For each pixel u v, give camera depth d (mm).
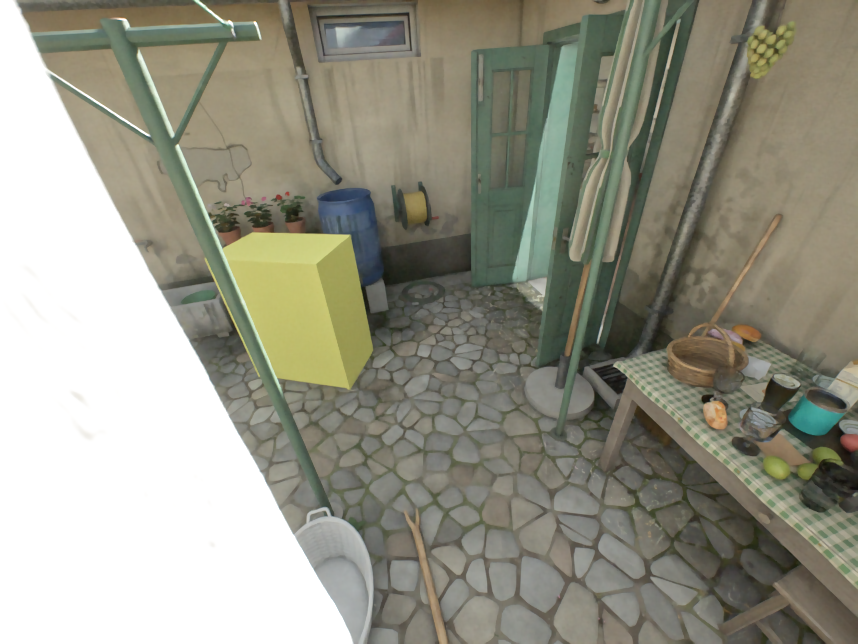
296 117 2858
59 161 159
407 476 1953
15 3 1854
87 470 157
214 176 2918
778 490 1023
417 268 3886
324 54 2818
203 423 226
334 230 2931
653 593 1435
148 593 183
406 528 1724
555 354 2627
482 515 1747
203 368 2882
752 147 1506
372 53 2849
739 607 1377
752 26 1332
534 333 2980
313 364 2495
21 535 127
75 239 156
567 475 1897
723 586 1437
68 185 160
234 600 255
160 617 188
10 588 116
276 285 2158
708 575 1474
